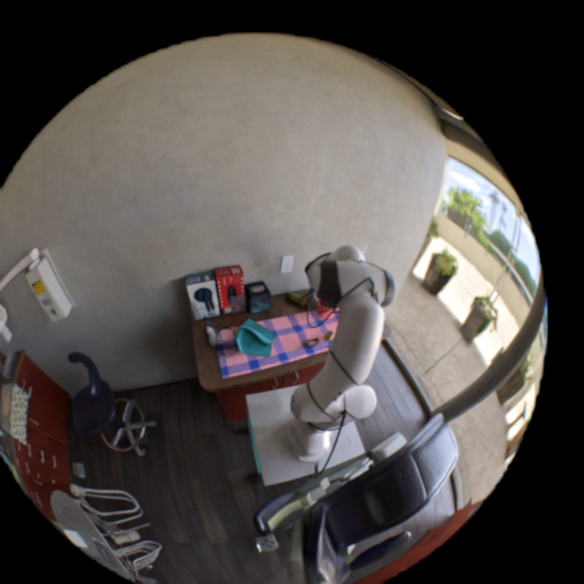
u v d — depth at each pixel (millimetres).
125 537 418
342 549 405
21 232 319
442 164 625
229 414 1202
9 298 448
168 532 726
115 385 1430
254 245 931
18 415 426
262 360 893
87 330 930
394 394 1592
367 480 664
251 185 701
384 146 597
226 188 683
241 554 660
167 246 790
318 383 451
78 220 512
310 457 640
